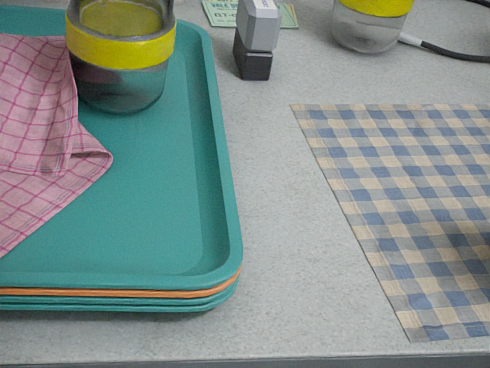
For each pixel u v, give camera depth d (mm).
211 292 473
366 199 621
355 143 684
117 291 461
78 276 457
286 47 816
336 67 796
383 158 672
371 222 598
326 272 548
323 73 782
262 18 706
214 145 588
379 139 695
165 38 588
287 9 885
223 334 489
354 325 511
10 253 486
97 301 464
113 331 478
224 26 831
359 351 493
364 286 542
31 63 637
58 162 556
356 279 546
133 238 513
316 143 676
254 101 720
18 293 452
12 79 615
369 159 668
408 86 785
